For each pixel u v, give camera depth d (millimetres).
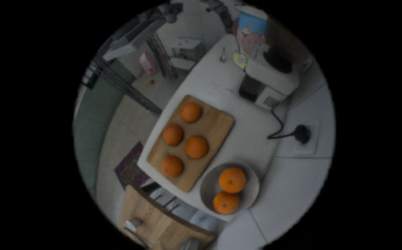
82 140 898
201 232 275
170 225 286
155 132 388
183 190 317
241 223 229
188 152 315
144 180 1240
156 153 353
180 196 330
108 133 1495
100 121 1235
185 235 269
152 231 280
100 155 1438
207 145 327
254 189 265
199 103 370
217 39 914
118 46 235
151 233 277
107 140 1469
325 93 118
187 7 541
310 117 179
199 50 1146
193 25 804
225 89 390
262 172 315
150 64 1352
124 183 1262
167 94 1245
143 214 303
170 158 320
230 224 277
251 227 175
